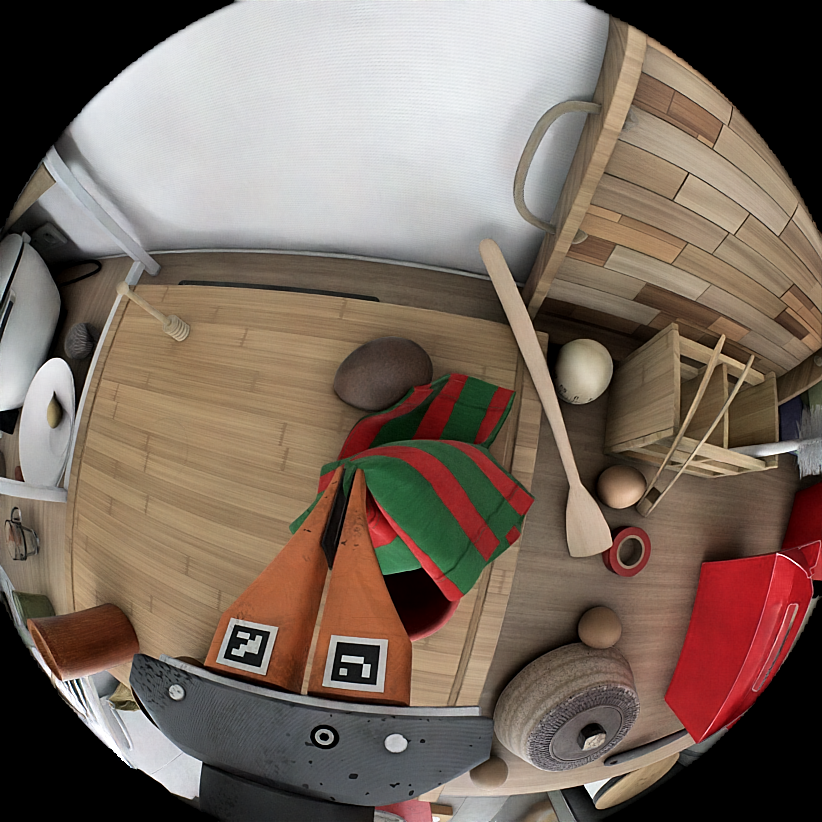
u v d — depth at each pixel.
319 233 0.370
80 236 0.372
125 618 0.267
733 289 0.225
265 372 0.321
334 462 0.278
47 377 0.361
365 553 0.130
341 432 0.306
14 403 0.322
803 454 0.169
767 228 0.144
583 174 0.168
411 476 0.183
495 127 0.199
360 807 0.050
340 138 0.233
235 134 0.226
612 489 0.298
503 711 0.264
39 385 0.358
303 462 0.302
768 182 0.104
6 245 0.187
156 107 0.170
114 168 0.239
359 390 0.262
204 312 0.340
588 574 0.318
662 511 0.326
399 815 0.334
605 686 0.224
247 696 0.072
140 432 0.315
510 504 0.232
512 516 0.227
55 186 0.221
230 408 0.315
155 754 0.442
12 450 0.377
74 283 0.440
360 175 0.275
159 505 0.298
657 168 0.162
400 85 0.176
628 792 0.394
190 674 0.075
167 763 0.473
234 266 0.411
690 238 0.203
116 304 0.362
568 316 0.356
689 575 0.306
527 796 0.740
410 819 0.329
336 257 0.403
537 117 0.180
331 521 0.147
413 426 0.300
